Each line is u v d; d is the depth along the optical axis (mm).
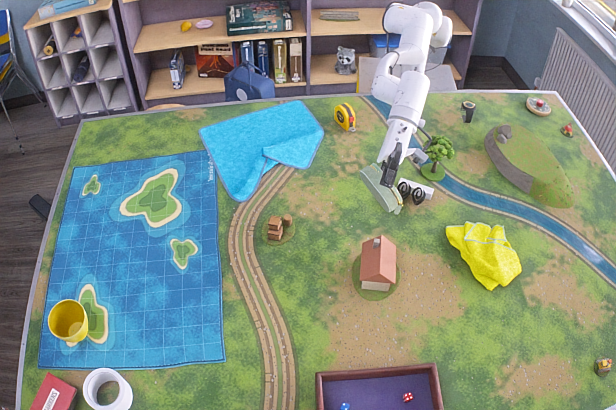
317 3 2861
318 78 2963
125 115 1487
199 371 907
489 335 952
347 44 3127
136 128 1439
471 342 943
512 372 886
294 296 1033
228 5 2760
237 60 2862
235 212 1199
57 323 921
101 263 1083
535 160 1273
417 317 991
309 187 1258
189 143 1384
